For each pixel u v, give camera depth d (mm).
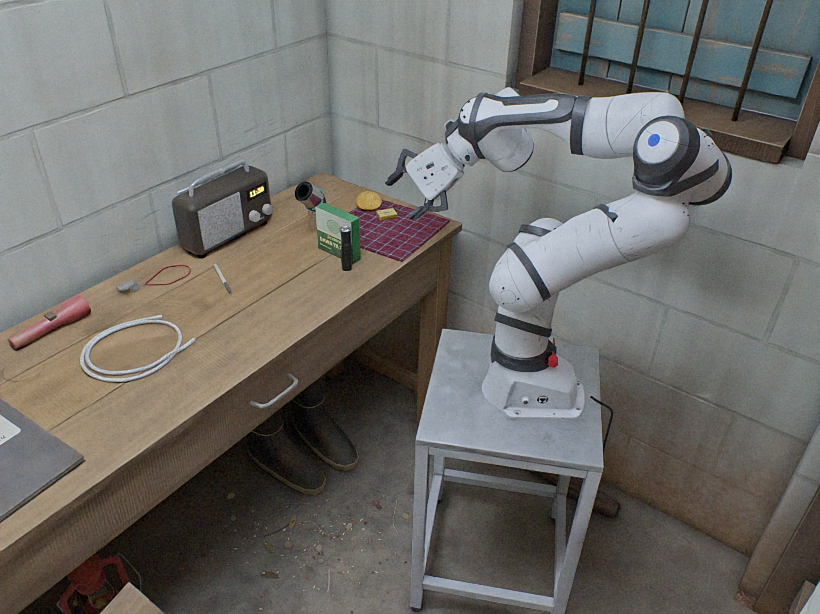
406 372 2291
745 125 1496
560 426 1479
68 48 1427
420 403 2283
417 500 1557
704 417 1839
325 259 1766
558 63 1766
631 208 1184
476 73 1767
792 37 1437
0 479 1180
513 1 1620
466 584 1741
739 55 1489
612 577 1911
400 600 1848
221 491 2125
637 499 2123
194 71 1690
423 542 1643
